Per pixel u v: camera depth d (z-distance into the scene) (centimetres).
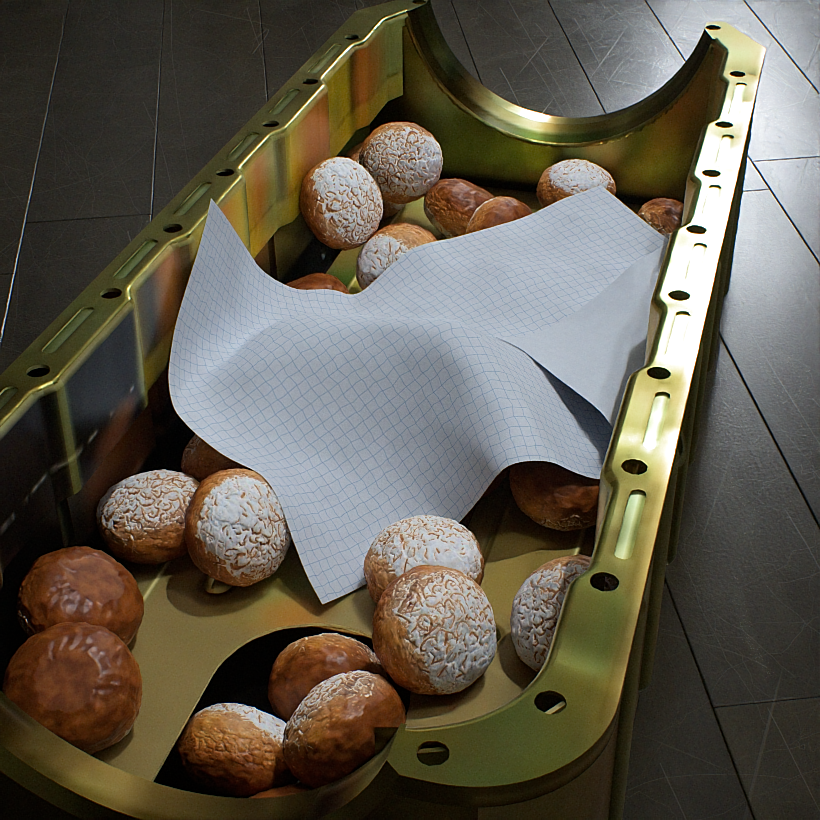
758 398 76.6
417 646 51.9
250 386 62.6
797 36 115.3
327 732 50.7
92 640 51.3
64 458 54.2
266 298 70.8
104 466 61.4
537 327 69.1
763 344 80.7
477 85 91.0
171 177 98.0
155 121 105.0
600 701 38.9
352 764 51.2
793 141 100.6
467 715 53.4
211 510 56.4
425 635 51.9
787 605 64.2
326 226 74.4
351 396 62.7
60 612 53.4
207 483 57.5
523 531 62.5
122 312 56.9
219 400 62.3
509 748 37.5
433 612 52.0
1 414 50.6
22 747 41.9
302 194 74.9
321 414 62.6
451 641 52.1
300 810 40.3
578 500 60.3
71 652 50.9
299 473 61.2
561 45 114.8
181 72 111.9
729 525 68.6
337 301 73.7
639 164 88.5
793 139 100.8
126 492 60.1
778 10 119.7
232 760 52.7
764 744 58.0
